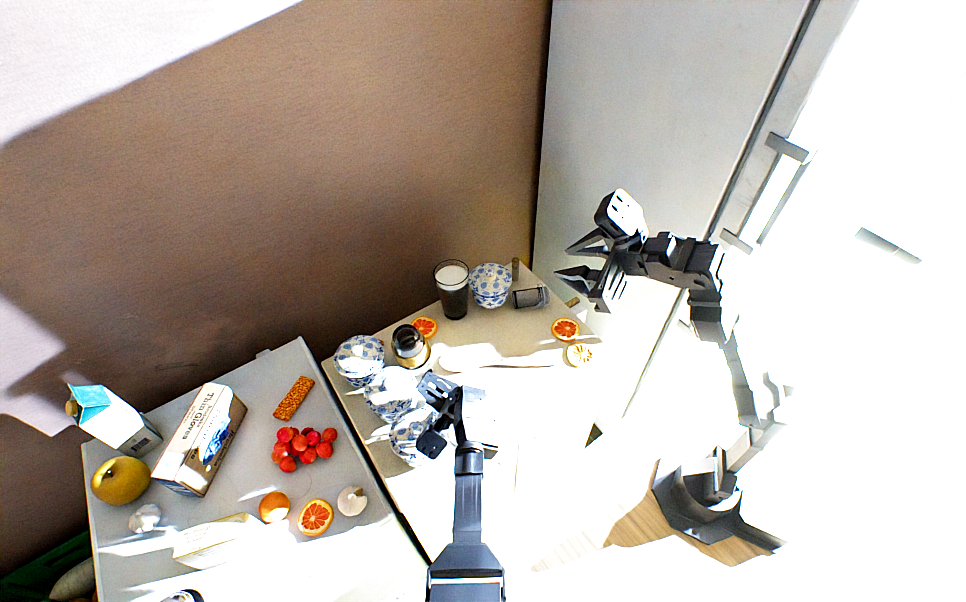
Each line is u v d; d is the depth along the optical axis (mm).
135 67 743
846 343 2267
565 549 957
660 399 1183
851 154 1092
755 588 906
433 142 1194
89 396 903
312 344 1400
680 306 1193
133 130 795
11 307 853
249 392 1145
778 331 2321
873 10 663
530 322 1185
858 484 1819
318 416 1102
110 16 688
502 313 1204
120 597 858
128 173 831
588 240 657
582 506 1013
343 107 994
